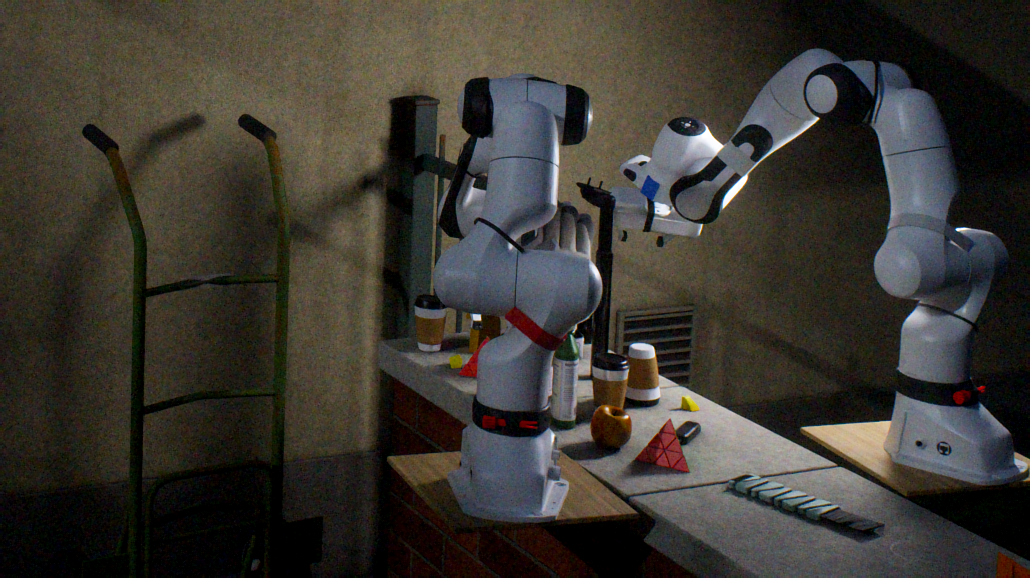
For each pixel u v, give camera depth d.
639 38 4.421
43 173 3.880
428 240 4.180
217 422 4.106
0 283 3.871
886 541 2.587
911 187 2.887
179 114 3.983
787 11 4.582
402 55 4.177
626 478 2.813
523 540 3.086
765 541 2.576
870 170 4.745
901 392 2.913
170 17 3.949
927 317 2.904
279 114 4.076
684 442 2.970
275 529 3.819
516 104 2.790
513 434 2.666
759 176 4.609
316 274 4.158
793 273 4.687
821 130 4.667
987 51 4.850
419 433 3.439
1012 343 5.008
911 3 4.732
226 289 4.076
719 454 2.931
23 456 3.937
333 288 4.179
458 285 2.685
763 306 4.662
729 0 4.510
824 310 4.740
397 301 4.231
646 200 3.459
